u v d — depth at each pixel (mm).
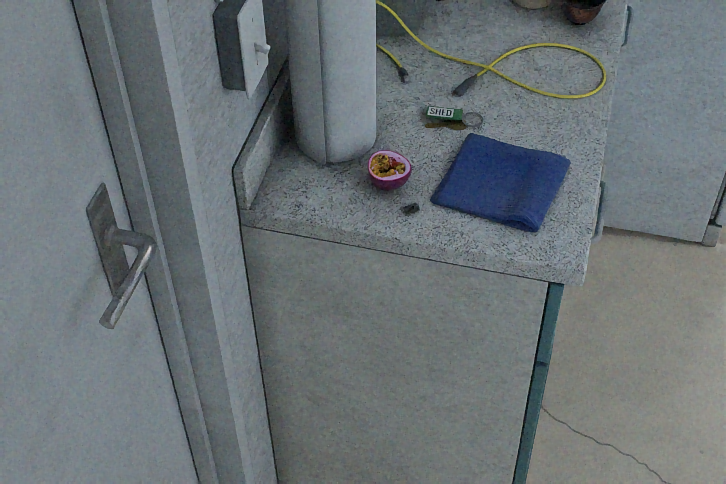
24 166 951
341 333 1477
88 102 1051
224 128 1235
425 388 1524
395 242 1303
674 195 2360
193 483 1633
